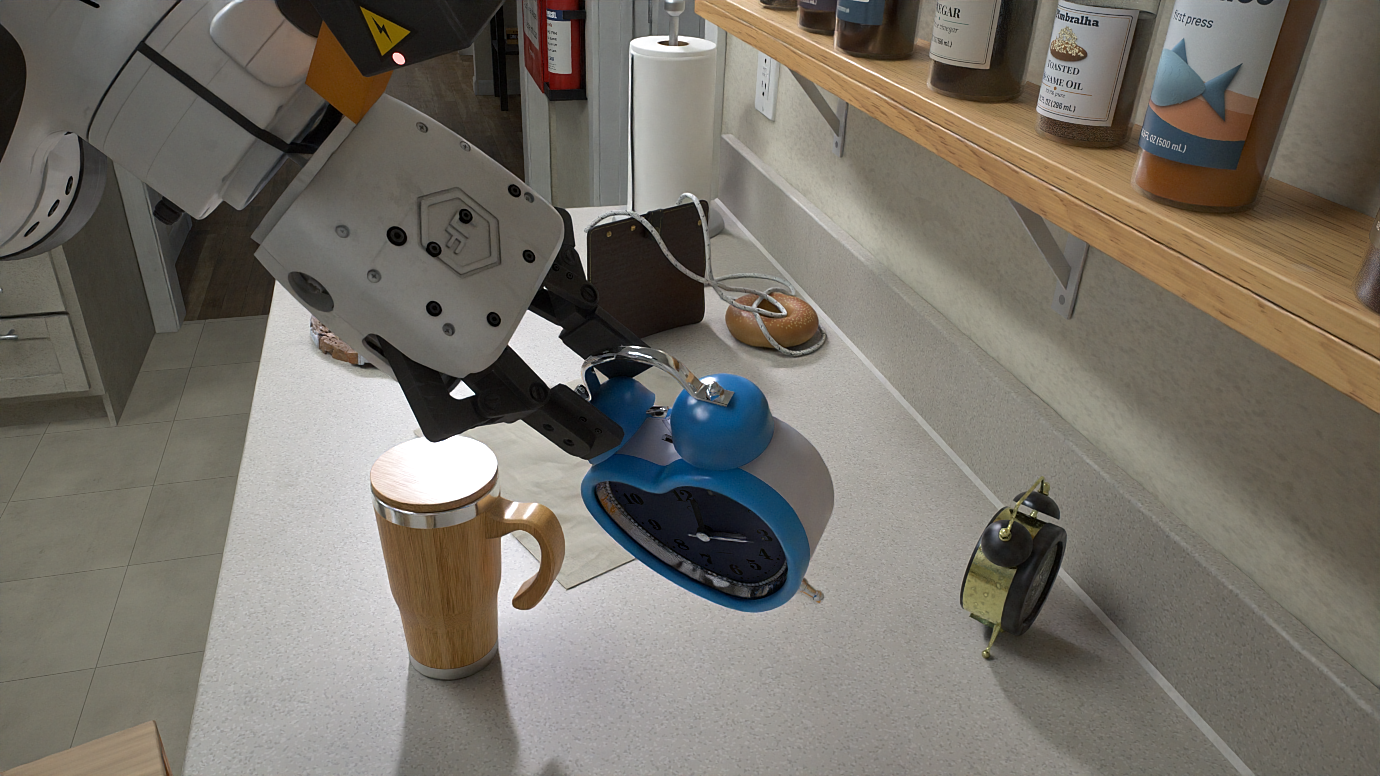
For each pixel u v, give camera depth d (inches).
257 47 14.03
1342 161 20.45
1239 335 23.50
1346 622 21.50
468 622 24.46
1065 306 29.44
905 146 38.06
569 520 31.29
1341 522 21.36
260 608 27.40
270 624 26.87
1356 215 19.89
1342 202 20.55
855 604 28.39
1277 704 22.56
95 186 18.08
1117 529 27.26
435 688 25.09
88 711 69.50
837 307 43.87
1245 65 18.08
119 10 13.43
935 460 35.14
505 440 35.22
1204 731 24.69
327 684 25.08
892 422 37.32
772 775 23.13
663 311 42.48
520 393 16.72
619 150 96.62
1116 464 28.05
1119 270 27.25
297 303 44.63
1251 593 23.34
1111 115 23.03
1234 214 19.67
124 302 108.91
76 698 70.48
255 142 14.59
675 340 42.70
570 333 18.69
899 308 38.24
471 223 16.40
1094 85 22.76
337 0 11.64
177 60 13.69
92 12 13.38
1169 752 24.12
